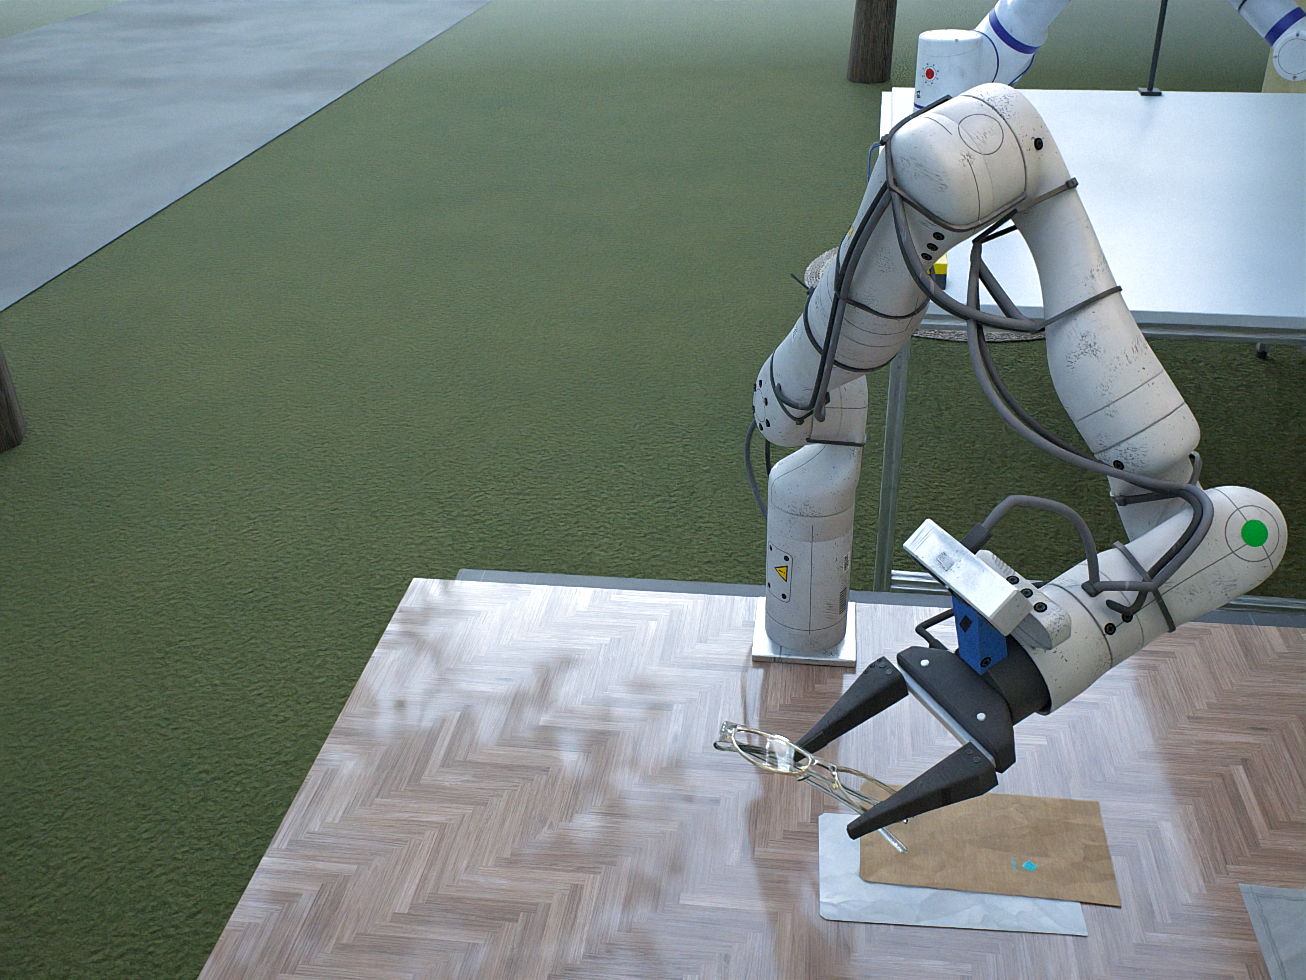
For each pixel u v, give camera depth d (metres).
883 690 0.864
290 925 1.085
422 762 1.262
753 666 1.388
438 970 1.041
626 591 1.521
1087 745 1.266
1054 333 0.888
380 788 1.231
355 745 1.287
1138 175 3.112
